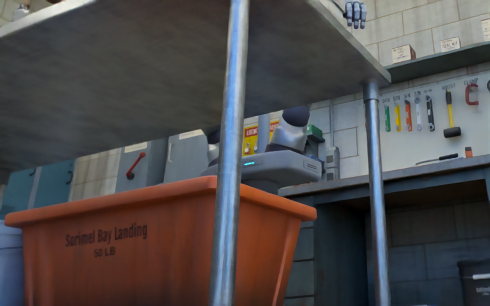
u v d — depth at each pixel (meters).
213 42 1.259
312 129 3.482
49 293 1.122
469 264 2.411
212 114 1.679
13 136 1.777
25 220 1.158
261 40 1.261
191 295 0.964
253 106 1.635
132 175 4.014
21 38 1.201
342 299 2.768
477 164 2.371
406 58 3.329
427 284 2.951
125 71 1.376
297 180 2.081
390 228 3.167
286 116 2.052
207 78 1.438
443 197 2.965
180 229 1.006
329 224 2.817
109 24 1.165
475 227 2.953
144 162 4.038
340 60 1.377
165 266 1.009
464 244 2.945
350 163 3.451
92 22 1.154
